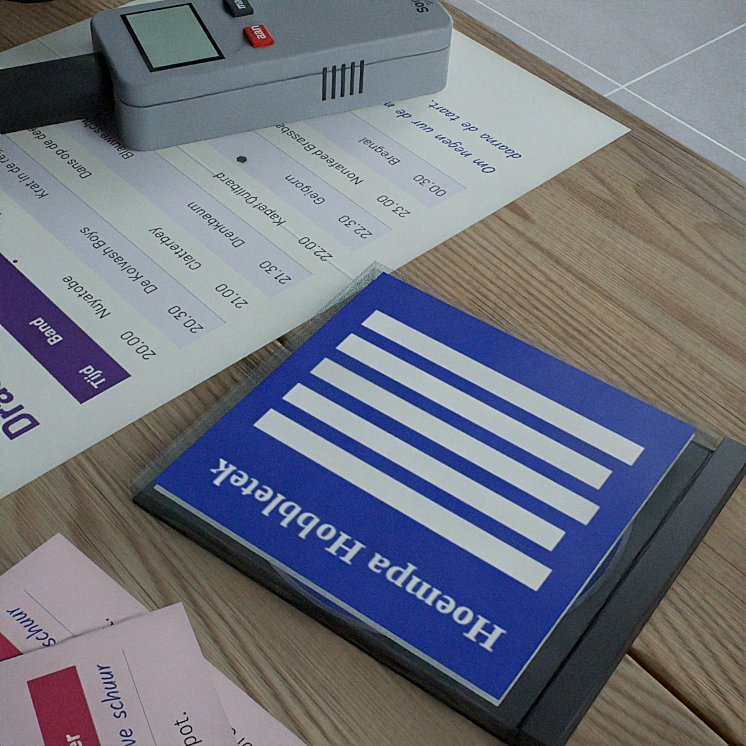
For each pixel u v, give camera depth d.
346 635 0.360
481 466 0.393
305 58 0.515
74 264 0.468
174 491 0.382
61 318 0.447
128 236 0.480
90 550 0.380
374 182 0.508
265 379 0.416
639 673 0.356
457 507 0.382
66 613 0.363
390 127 0.534
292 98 0.525
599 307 0.461
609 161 0.523
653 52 2.337
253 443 0.397
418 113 0.542
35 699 0.343
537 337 0.449
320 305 0.457
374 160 0.518
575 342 0.448
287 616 0.366
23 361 0.432
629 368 0.440
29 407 0.418
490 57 0.574
